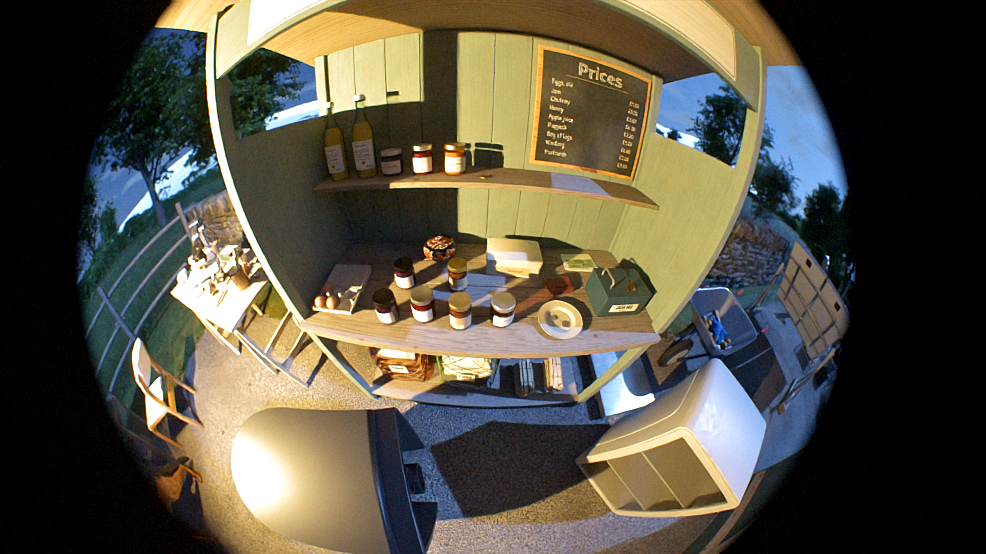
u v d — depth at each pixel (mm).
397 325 634
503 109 633
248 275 891
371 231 967
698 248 418
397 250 931
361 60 516
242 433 361
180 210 1344
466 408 1145
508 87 583
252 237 406
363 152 621
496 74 558
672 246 537
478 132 690
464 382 1085
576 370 1307
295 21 138
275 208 485
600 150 667
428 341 596
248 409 840
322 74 518
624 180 733
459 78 574
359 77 557
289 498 252
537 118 631
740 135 8274
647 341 549
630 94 509
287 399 1014
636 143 620
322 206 723
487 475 814
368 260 875
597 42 403
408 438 842
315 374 1216
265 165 414
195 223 587
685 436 277
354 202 877
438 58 529
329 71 525
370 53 502
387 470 454
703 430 244
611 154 668
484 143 713
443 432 1021
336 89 576
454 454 916
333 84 561
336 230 837
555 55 481
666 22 102
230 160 283
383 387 1114
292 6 114
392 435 555
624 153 655
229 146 268
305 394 1081
